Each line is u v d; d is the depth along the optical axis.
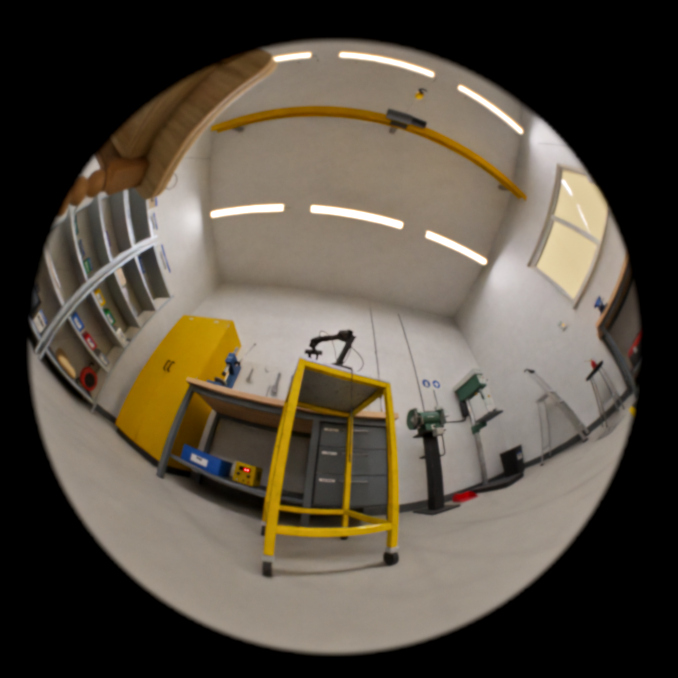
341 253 3.074
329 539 0.575
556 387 1.006
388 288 3.538
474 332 3.074
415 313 3.718
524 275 1.647
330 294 3.699
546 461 0.713
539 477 0.467
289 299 3.378
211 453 1.348
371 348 2.745
